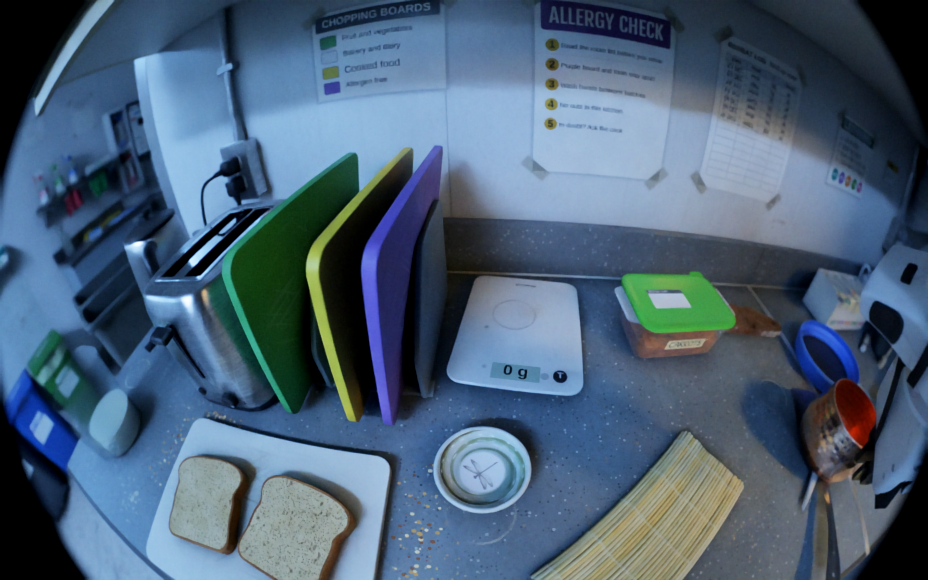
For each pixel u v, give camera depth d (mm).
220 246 336
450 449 315
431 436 345
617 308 507
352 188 446
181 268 286
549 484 294
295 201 295
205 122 446
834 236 448
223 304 278
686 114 395
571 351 417
